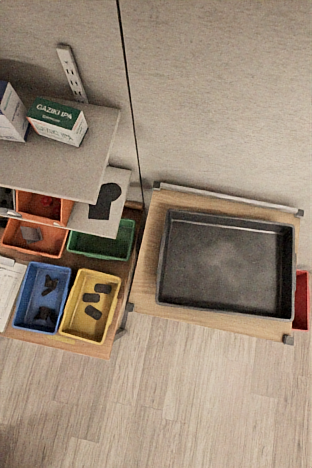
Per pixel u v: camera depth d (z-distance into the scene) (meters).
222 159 0.864
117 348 2.082
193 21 0.479
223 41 0.502
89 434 1.938
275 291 0.920
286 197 1.011
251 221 0.925
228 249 0.955
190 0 0.448
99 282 1.310
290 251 0.908
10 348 2.076
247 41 0.493
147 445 1.923
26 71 0.672
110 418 1.964
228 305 0.908
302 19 0.440
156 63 0.577
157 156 0.924
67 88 0.701
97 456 1.904
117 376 2.033
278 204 1.078
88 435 1.936
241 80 0.574
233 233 0.970
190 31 0.497
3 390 2.004
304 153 0.755
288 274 0.898
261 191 1.007
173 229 0.972
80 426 1.950
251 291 0.920
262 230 0.969
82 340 1.249
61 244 1.355
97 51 0.577
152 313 0.905
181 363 2.059
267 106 0.626
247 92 0.600
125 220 1.319
